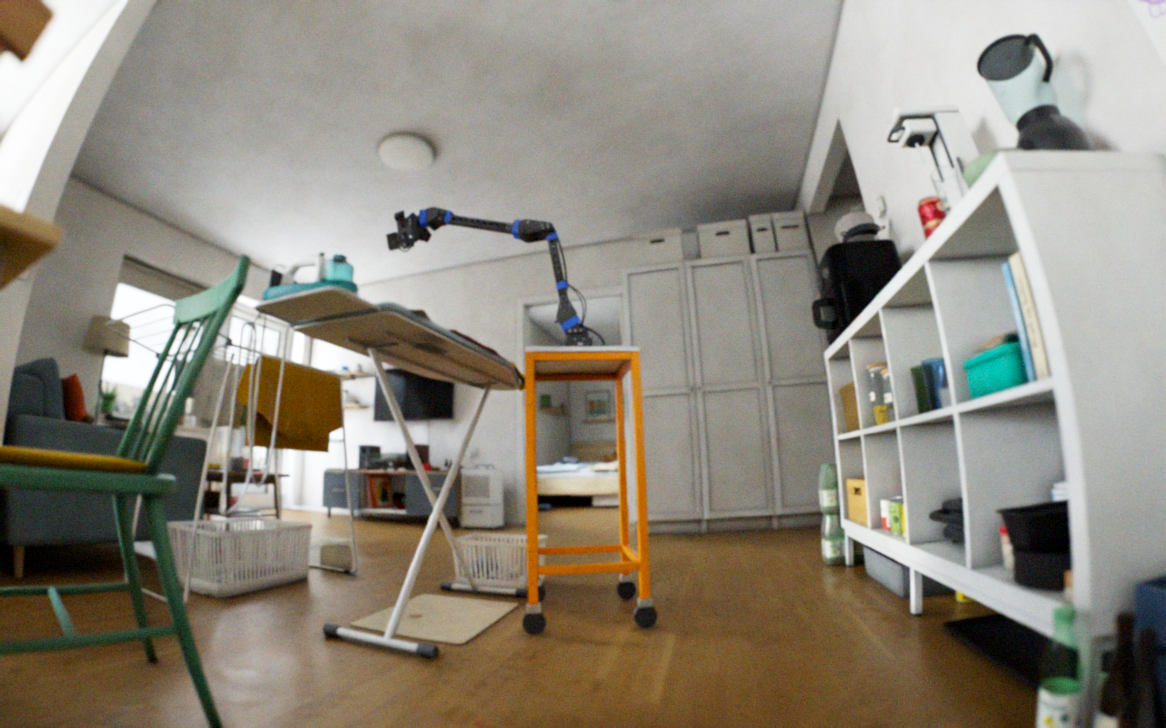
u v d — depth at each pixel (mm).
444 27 2016
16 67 1470
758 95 2530
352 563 2126
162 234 3320
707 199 3707
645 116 2750
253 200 3278
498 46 2171
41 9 227
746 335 3325
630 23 2056
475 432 4353
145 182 2776
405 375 4615
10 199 1189
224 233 3702
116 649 747
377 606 1443
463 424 4404
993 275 885
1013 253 871
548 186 3496
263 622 1142
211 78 2036
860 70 1859
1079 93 669
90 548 1602
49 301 2353
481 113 2668
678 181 3459
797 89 2454
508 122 2767
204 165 2749
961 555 896
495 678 934
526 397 1396
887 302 1219
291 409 1694
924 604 1131
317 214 3612
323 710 712
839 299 1688
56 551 1410
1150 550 412
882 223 1983
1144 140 533
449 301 4751
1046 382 557
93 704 516
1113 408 473
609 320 6811
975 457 824
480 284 4694
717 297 3442
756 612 1320
